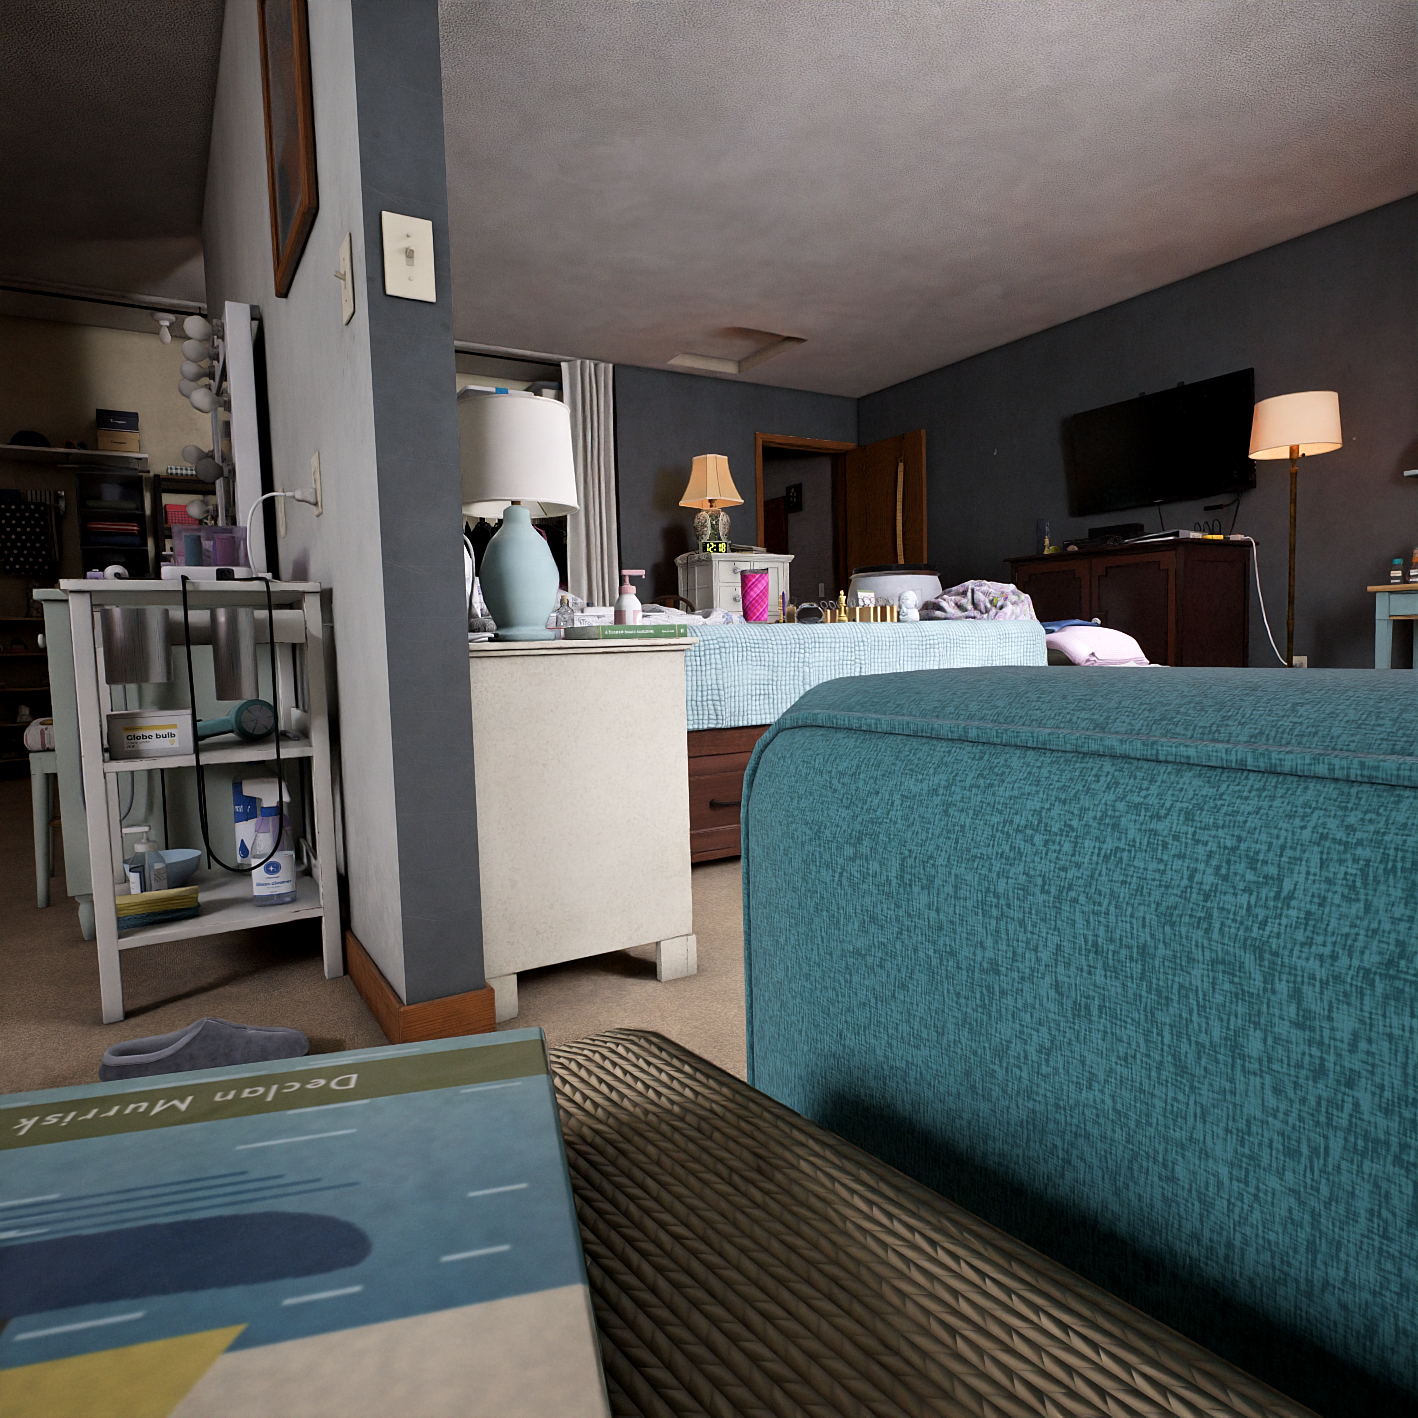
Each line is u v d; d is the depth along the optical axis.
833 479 7.307
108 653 1.425
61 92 2.942
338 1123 0.152
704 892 2.222
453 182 3.581
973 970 0.242
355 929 1.693
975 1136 0.245
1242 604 4.387
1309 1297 0.175
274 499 2.324
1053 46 2.853
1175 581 4.157
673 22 2.693
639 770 1.603
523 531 1.532
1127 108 3.204
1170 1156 0.198
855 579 4.600
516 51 2.804
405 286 1.296
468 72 2.899
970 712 0.266
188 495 5.298
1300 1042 0.173
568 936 1.549
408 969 1.353
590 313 5.042
